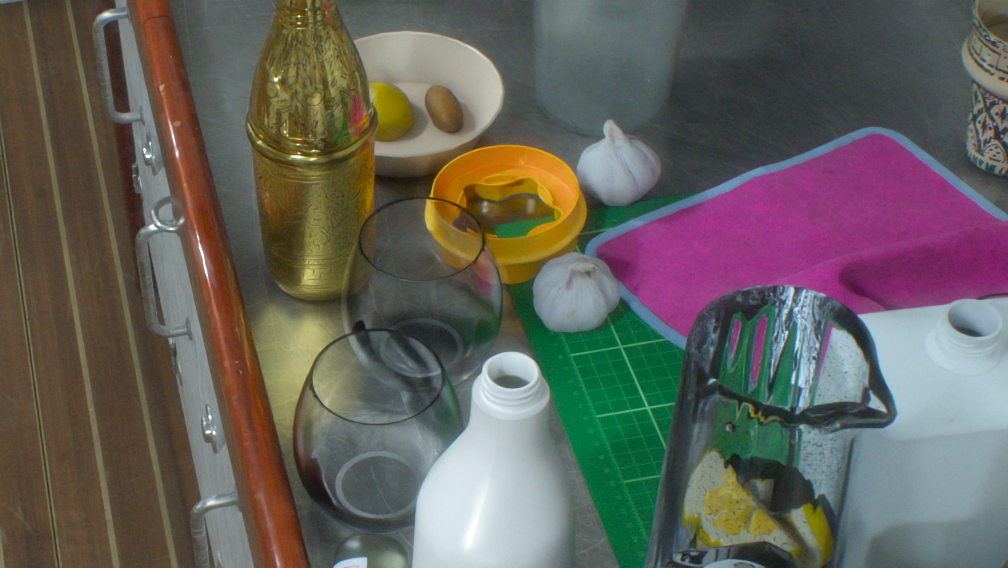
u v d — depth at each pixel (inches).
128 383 97.32
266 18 56.63
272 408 46.02
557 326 46.21
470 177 49.87
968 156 50.15
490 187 50.22
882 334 36.40
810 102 52.32
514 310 47.72
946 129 51.18
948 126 51.26
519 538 36.32
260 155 45.53
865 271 46.26
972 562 38.58
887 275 46.53
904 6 54.84
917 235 48.43
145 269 68.71
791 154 50.95
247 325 45.95
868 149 50.74
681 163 51.01
